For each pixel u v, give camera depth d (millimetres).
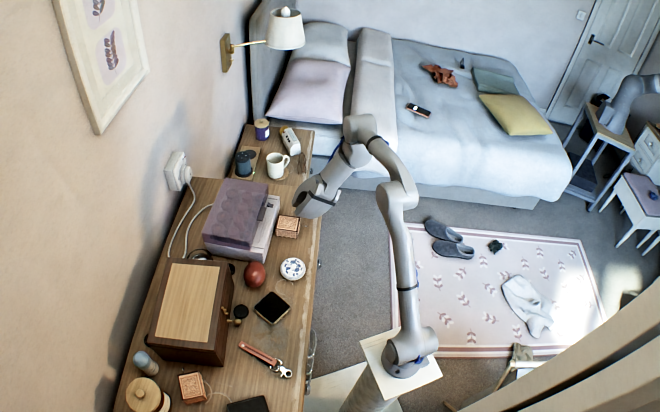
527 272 2179
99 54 593
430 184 2205
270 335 895
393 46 2774
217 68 1379
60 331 558
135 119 807
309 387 897
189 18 1010
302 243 1087
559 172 2060
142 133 855
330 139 2119
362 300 1989
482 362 1784
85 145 617
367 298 2000
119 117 731
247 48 1801
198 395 739
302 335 903
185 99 1108
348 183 2383
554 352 1818
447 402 1637
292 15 1454
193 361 805
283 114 2053
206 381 798
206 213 1127
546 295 2072
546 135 2192
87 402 629
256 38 1660
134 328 883
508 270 2181
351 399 1221
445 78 2382
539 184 2131
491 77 2563
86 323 652
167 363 812
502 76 2586
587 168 2585
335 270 2100
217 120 1489
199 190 1186
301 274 995
